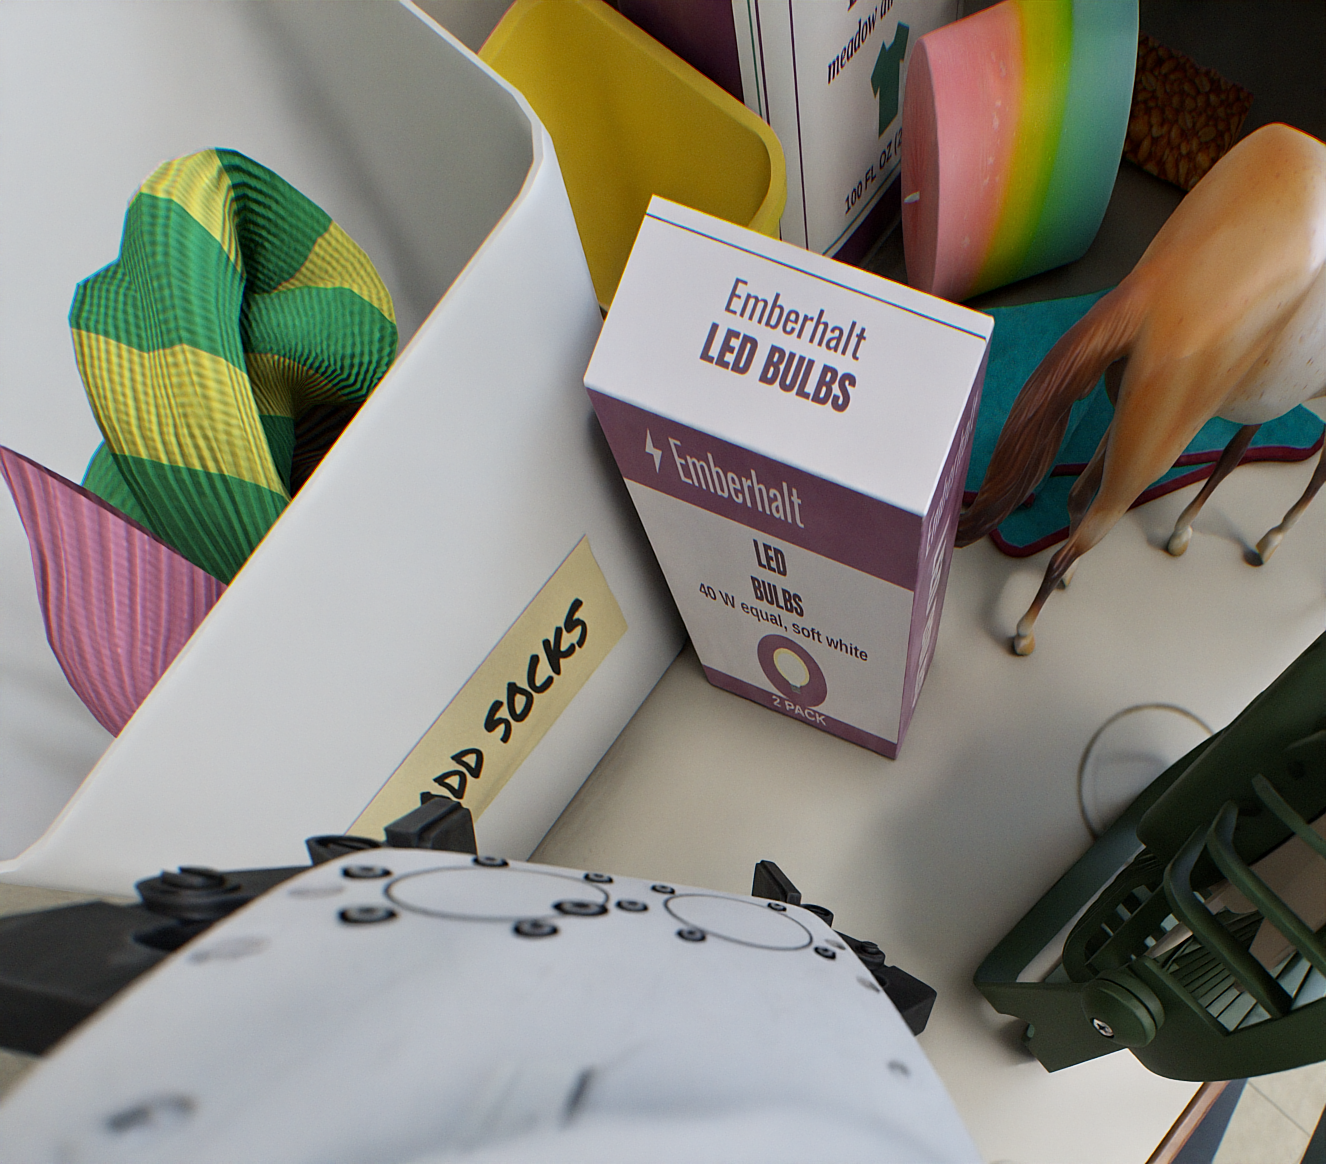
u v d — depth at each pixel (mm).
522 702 199
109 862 129
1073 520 214
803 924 103
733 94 197
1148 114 246
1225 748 119
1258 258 132
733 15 181
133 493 141
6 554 175
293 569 125
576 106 215
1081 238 239
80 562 131
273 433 152
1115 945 136
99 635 137
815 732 257
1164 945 174
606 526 185
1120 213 261
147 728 121
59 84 142
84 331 128
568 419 155
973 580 257
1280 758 114
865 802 254
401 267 200
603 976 55
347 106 159
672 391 140
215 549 150
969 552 257
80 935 62
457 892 67
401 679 160
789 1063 51
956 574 257
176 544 148
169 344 130
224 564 152
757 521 159
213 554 151
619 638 220
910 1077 60
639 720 260
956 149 206
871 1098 52
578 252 137
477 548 155
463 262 176
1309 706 109
